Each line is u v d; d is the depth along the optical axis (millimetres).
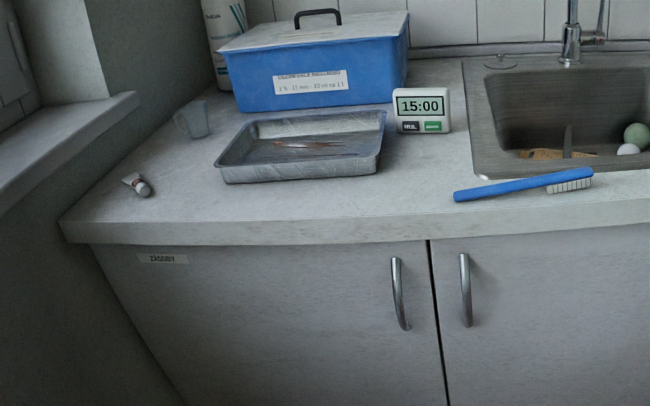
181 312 576
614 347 659
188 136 683
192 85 874
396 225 489
